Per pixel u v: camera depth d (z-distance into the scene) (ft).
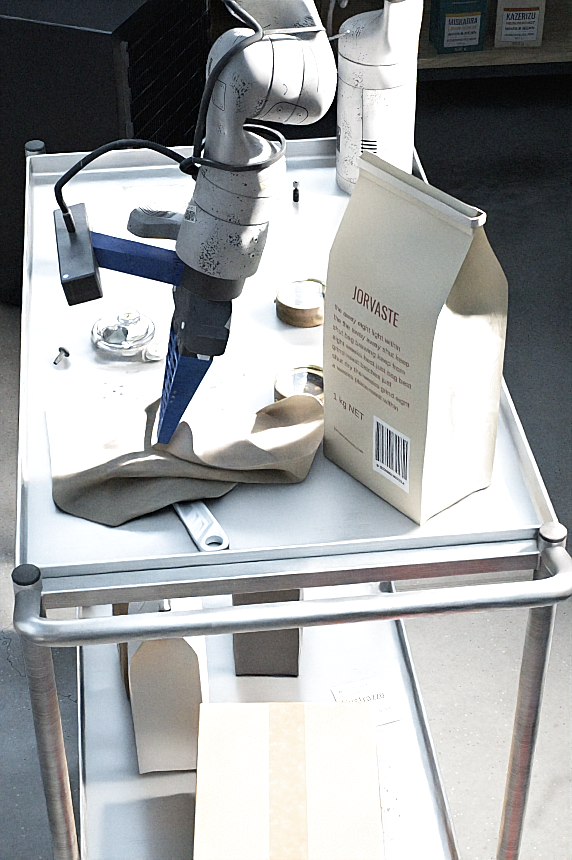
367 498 4.772
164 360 5.344
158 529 4.663
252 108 4.116
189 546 4.603
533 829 7.265
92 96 9.476
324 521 4.689
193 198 4.366
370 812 6.074
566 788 7.454
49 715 4.670
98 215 6.110
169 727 6.757
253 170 4.226
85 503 4.745
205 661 6.718
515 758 5.058
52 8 9.453
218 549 4.547
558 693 7.933
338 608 4.180
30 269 5.798
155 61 9.730
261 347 5.404
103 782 6.899
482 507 4.738
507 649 8.178
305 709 6.494
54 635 4.116
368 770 6.239
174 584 4.426
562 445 9.522
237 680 7.378
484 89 13.366
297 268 5.804
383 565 4.479
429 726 7.764
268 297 5.651
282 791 6.155
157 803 6.808
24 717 7.816
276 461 4.825
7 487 9.222
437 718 7.805
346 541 4.497
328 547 4.497
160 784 6.890
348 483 4.828
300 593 7.085
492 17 12.529
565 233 11.486
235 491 4.800
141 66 9.665
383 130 6.031
